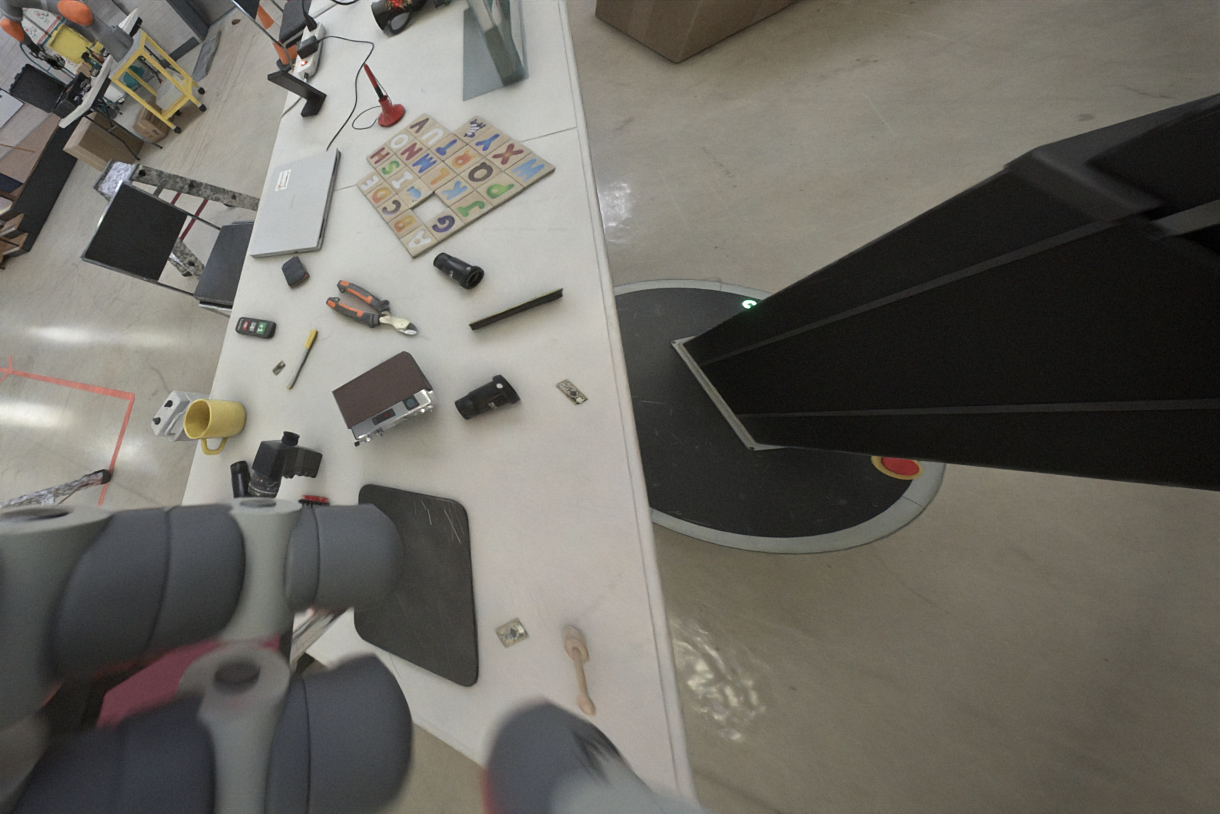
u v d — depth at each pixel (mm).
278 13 3276
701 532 621
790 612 684
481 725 358
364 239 693
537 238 514
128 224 1299
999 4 843
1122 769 498
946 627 600
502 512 415
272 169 972
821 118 937
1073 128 721
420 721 385
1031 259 225
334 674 65
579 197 504
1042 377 243
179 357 2064
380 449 519
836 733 616
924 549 636
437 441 482
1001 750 543
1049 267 219
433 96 742
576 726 53
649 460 688
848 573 667
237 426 658
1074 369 228
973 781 545
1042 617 563
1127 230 188
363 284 652
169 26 4106
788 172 932
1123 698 514
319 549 69
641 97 1210
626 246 1066
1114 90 712
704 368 670
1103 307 206
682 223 1013
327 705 60
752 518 597
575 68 590
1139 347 201
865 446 404
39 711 109
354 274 673
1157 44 706
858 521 542
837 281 352
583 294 455
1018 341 247
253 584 62
